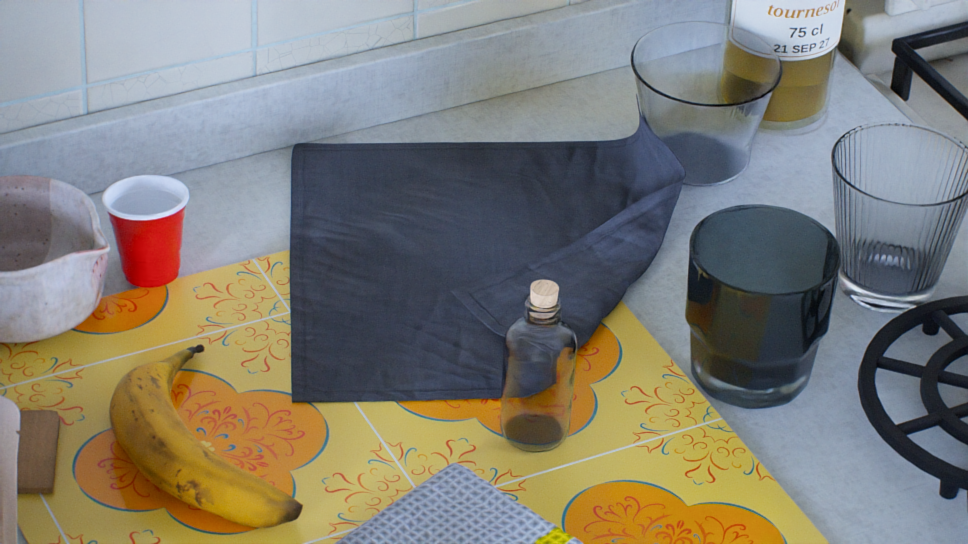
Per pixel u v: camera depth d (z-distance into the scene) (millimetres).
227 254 1707
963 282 1728
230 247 1713
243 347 1632
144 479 1536
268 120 1781
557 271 1703
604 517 1533
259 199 1754
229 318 1652
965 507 1562
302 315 1657
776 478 1572
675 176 1764
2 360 1609
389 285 1684
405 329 1652
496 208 1753
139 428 1520
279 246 1716
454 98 1843
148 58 1731
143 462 1513
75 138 1718
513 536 1503
